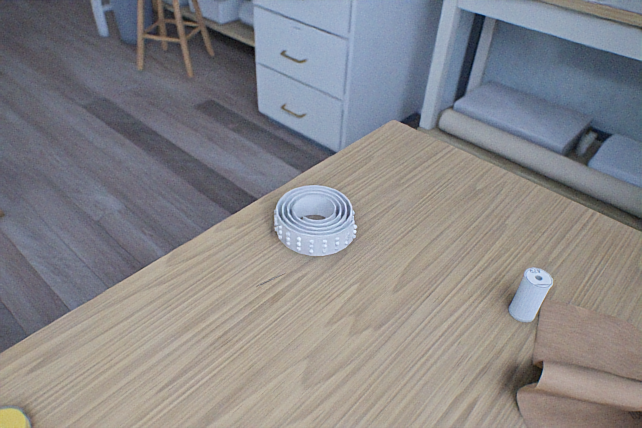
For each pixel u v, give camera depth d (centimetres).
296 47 183.1
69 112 226.1
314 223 59.4
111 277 152.0
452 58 212.2
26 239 163.1
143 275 55.9
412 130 82.0
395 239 61.8
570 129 168.7
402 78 202.2
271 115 213.4
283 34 184.6
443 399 45.7
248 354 48.6
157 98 238.8
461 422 44.1
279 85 200.2
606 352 49.3
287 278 56.3
